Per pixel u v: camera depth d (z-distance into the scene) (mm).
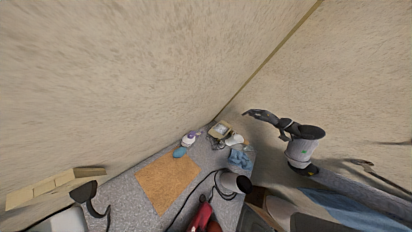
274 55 328
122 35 60
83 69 61
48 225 203
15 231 177
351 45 229
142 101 116
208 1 75
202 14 80
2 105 53
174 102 165
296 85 333
